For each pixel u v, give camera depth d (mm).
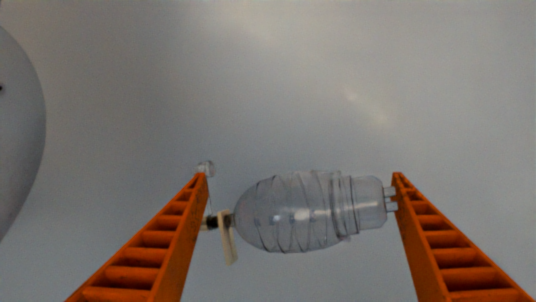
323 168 378
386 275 410
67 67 356
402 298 418
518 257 401
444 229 146
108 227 403
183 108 366
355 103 360
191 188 176
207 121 368
